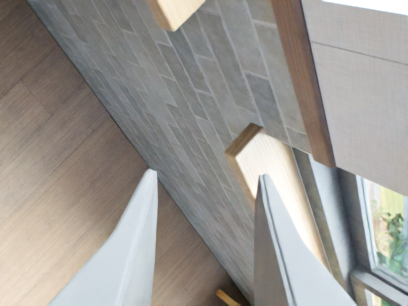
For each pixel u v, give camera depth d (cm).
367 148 59.8
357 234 110.4
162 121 116.6
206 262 232.5
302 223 102.9
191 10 56.9
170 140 125.7
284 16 50.2
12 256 154.0
